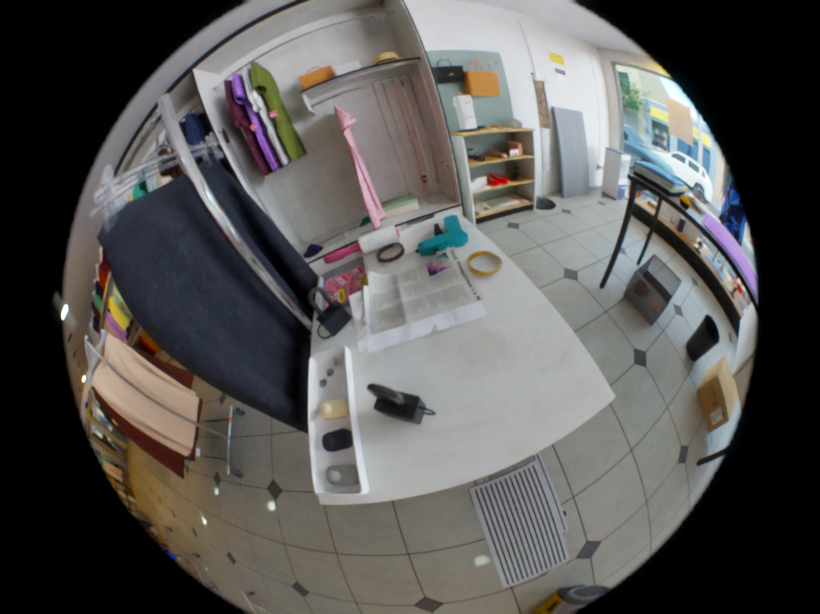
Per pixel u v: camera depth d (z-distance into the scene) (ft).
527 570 0.551
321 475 0.737
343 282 1.624
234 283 0.958
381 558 1.625
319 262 5.444
